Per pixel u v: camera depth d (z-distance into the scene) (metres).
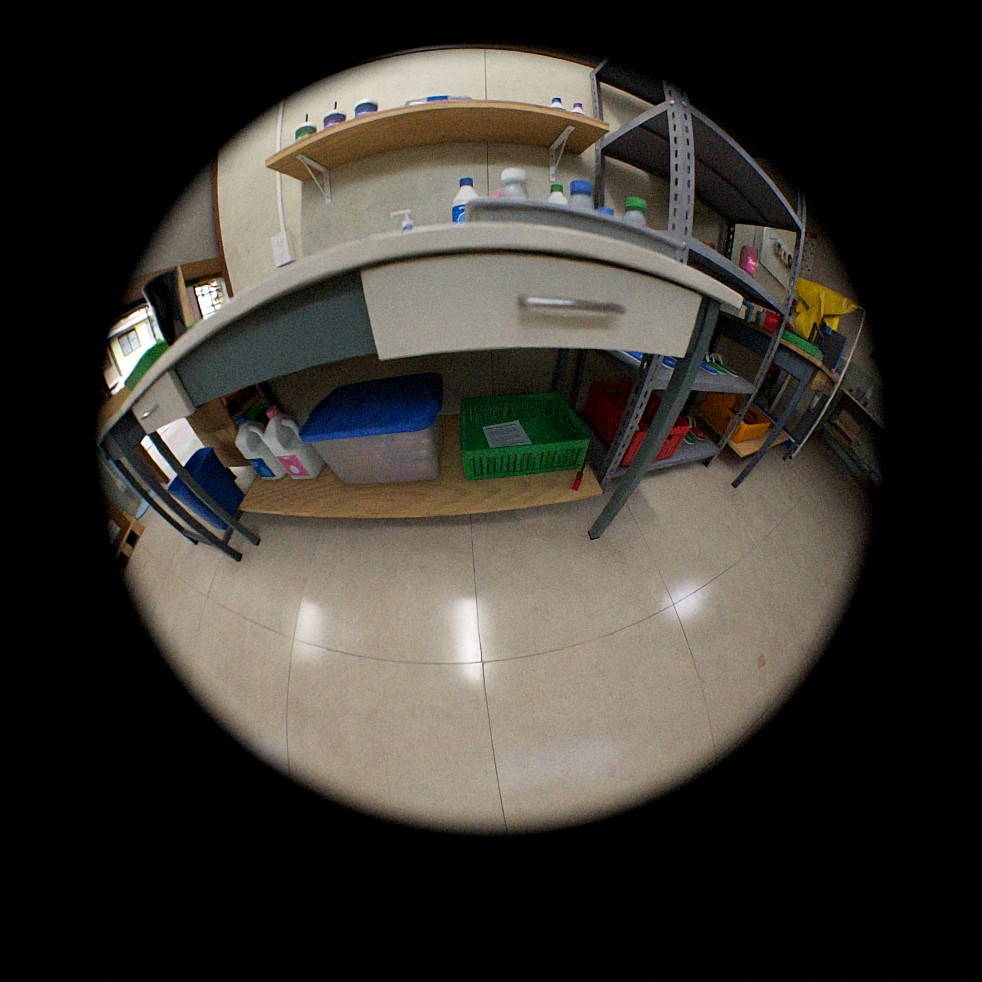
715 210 0.353
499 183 0.421
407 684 0.333
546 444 0.595
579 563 0.598
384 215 0.443
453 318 0.193
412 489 0.640
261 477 0.643
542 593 0.537
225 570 0.426
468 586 0.559
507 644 0.432
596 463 0.784
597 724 0.231
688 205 0.195
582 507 0.755
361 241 0.123
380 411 0.546
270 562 0.520
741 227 0.370
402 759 0.158
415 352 0.209
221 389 0.189
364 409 0.558
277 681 0.223
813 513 0.442
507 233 0.137
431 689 0.330
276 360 0.194
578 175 0.394
